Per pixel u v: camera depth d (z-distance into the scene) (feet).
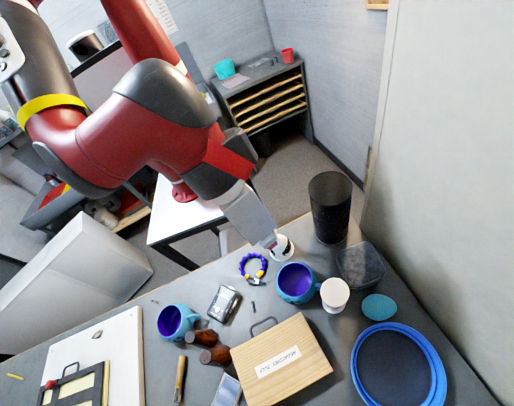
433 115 0.766
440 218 0.982
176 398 1.403
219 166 0.804
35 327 3.995
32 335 3.996
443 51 0.604
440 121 0.748
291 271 1.808
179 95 0.641
